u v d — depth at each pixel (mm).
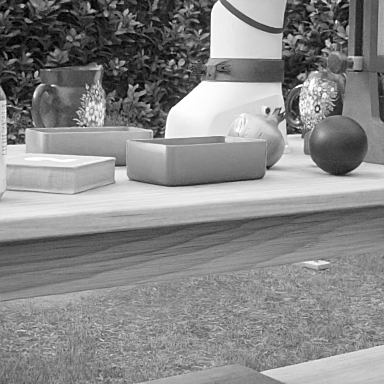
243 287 3229
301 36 7072
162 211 922
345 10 6890
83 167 999
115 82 7109
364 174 1210
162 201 943
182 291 3157
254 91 1468
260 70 1470
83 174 999
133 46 7143
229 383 1475
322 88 1714
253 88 1469
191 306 2918
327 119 1183
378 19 1354
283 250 1069
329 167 1178
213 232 1011
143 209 910
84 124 1392
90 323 2748
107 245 940
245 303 2983
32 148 1236
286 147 1474
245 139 1164
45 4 6493
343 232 1118
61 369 2328
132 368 2286
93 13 6995
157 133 7290
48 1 6599
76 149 1215
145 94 7311
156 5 7185
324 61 7081
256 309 2942
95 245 932
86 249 927
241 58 1539
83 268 928
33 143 1231
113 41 6931
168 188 1040
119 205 912
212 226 1009
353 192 1062
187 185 1068
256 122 1225
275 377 1798
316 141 1176
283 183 1102
